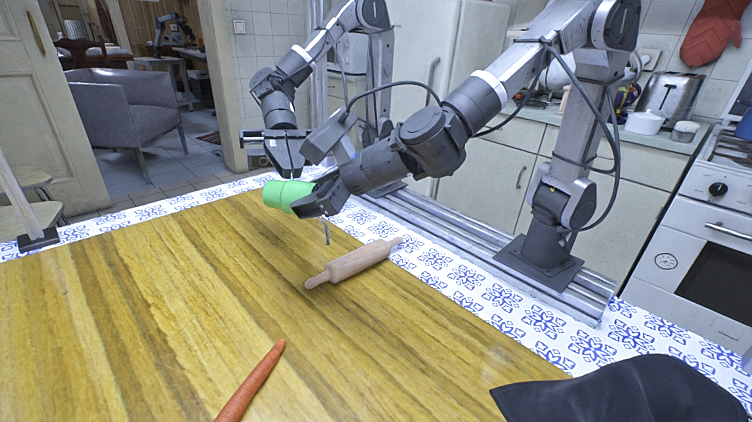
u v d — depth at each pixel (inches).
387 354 19.44
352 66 91.89
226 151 110.77
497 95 15.28
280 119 23.09
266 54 103.28
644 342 21.26
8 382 16.83
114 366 17.88
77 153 79.06
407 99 71.85
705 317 45.11
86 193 83.21
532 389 17.69
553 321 22.40
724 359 20.44
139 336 19.60
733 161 42.60
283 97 24.66
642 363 17.62
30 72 68.78
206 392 16.93
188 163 116.77
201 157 122.23
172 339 19.54
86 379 17.18
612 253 53.97
